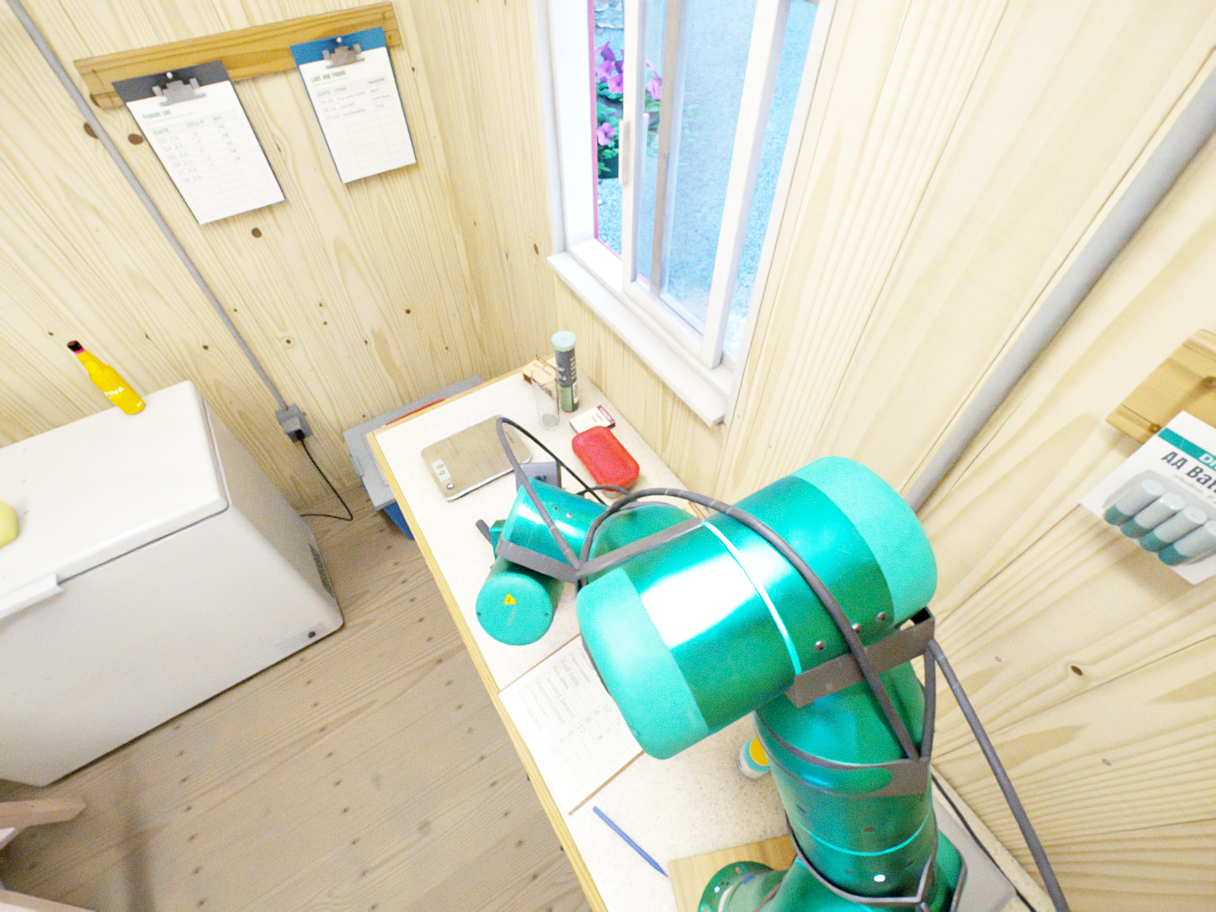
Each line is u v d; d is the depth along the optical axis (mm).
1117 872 674
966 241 511
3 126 1188
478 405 1411
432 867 1577
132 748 1787
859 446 737
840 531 278
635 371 1217
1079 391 484
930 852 395
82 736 1634
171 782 1725
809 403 784
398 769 1730
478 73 1250
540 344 1703
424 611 2043
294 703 1858
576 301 1328
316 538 2244
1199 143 350
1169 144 358
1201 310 395
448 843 1610
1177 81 358
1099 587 543
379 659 1940
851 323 662
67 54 1169
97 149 1289
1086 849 700
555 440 1334
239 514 1432
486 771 1720
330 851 1606
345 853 1602
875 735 311
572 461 1294
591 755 915
